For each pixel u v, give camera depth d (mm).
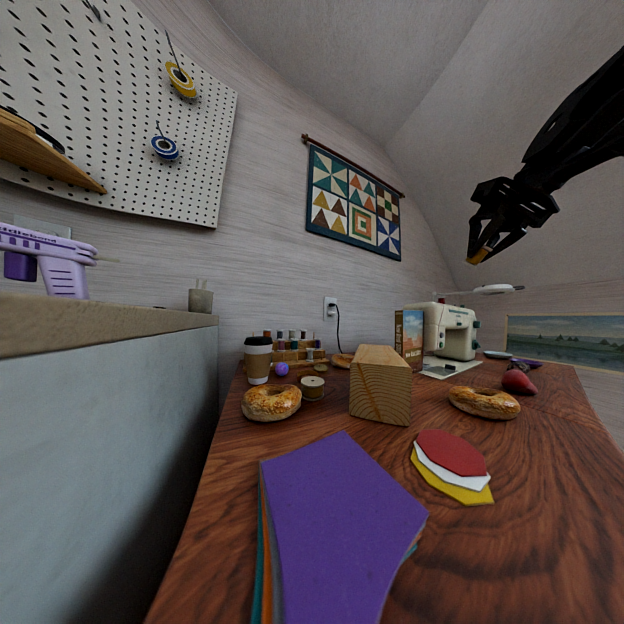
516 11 440
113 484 95
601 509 96
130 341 119
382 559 62
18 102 283
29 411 61
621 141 130
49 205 306
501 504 91
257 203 532
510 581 66
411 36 474
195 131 405
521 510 88
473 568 67
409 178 901
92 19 326
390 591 60
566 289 736
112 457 95
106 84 325
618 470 122
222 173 447
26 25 295
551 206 186
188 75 371
